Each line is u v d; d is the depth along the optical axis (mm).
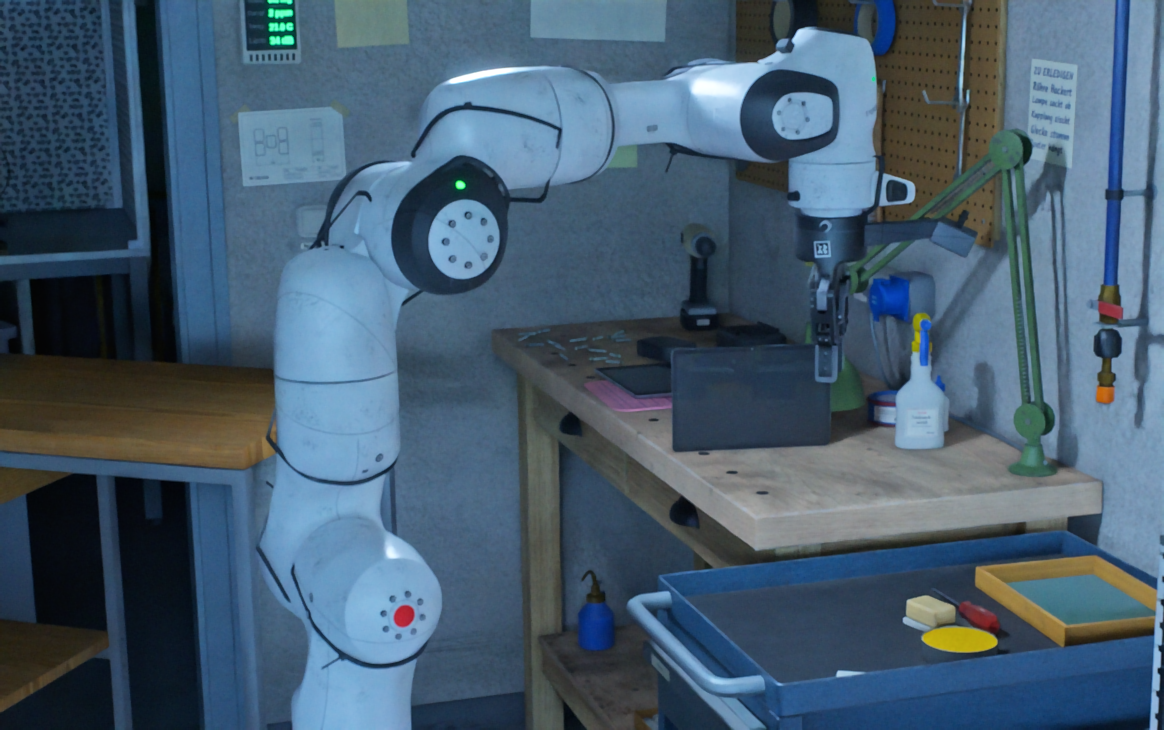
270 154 3808
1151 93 2566
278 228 3846
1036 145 2862
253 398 2990
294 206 3847
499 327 4025
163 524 5786
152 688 4455
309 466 1661
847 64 1870
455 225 1606
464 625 4138
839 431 3068
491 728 4187
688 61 4029
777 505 2653
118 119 6448
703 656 2373
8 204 6520
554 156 1710
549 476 3986
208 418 2860
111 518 3368
